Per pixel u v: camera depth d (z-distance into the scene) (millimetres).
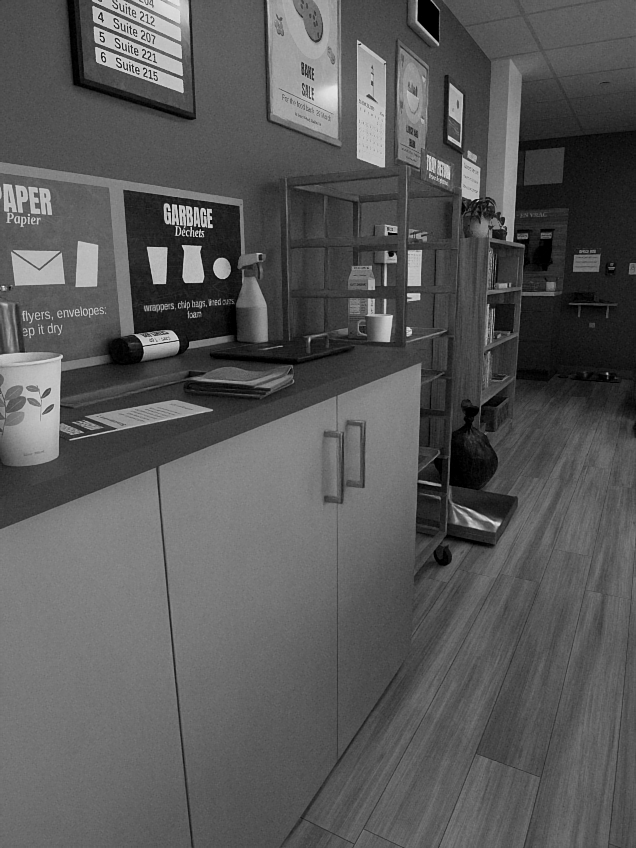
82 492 597
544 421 4439
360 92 2244
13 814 573
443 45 2981
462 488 2868
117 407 866
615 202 5820
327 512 1118
